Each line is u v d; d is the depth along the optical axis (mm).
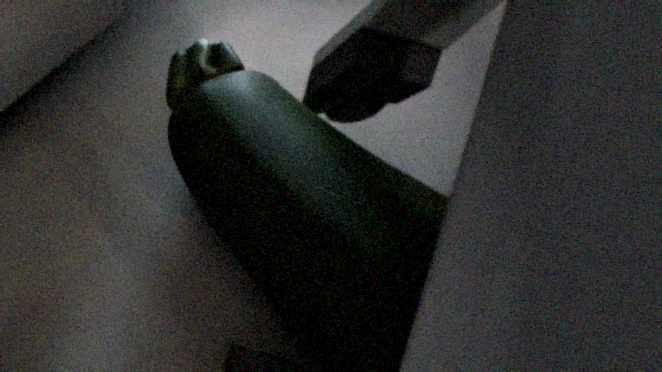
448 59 85
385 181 58
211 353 97
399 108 88
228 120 72
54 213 133
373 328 54
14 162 149
